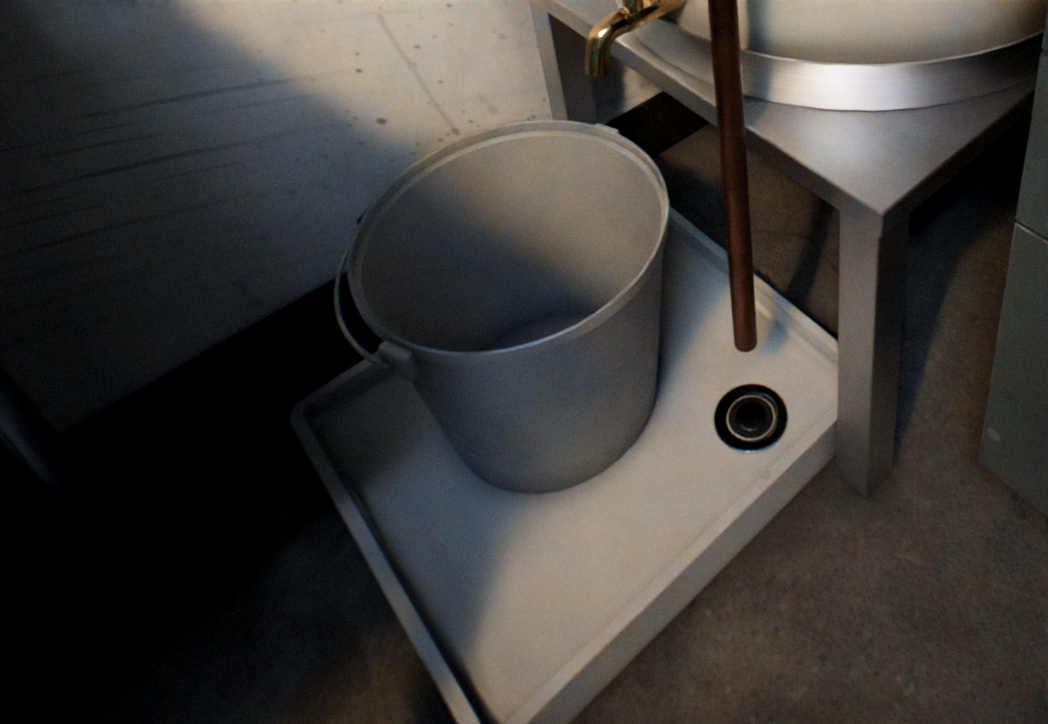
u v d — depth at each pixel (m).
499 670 0.729
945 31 0.741
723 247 1.149
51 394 0.831
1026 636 0.768
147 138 0.809
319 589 0.820
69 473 0.769
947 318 1.045
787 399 0.925
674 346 0.984
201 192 0.861
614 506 0.838
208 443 0.946
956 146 0.713
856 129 0.735
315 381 1.004
